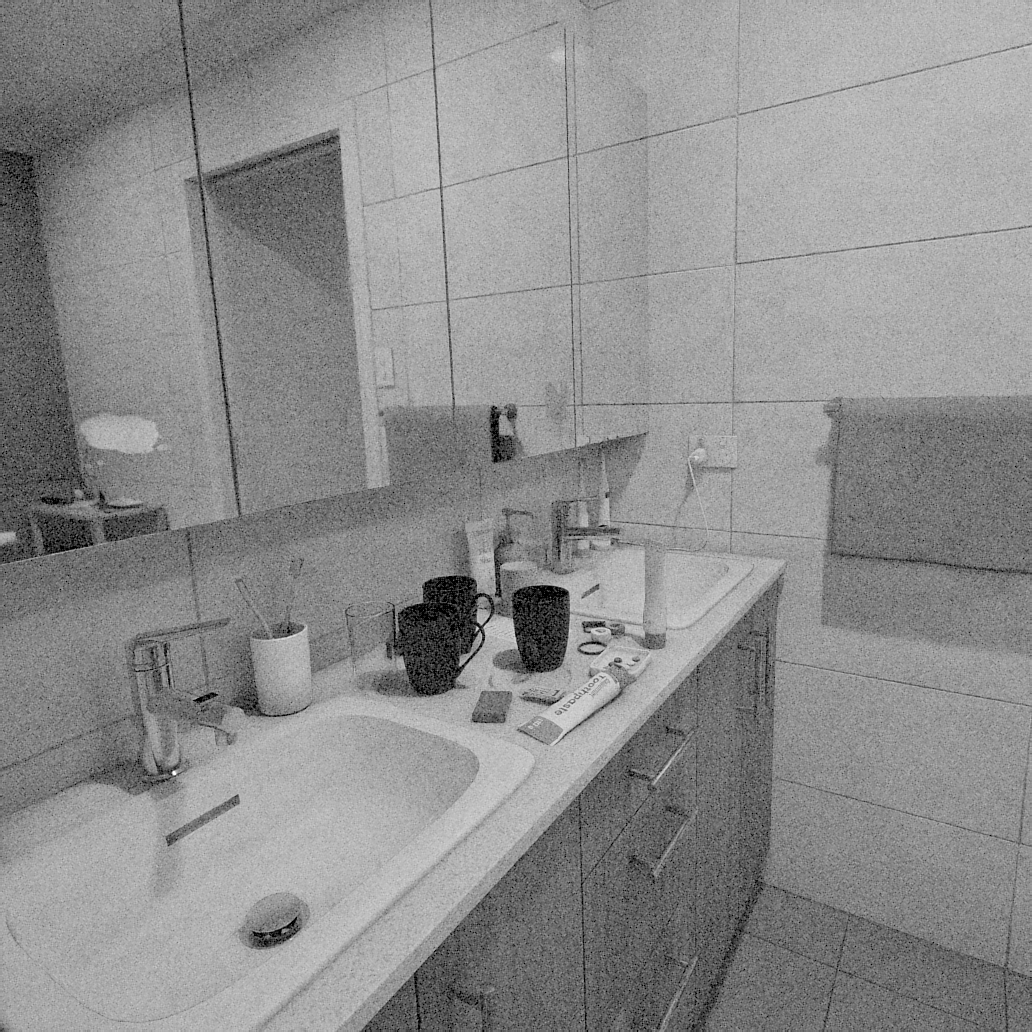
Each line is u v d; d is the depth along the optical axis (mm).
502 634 1144
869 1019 1355
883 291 1360
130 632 790
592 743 790
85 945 627
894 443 1321
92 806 706
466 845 624
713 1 1435
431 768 812
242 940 672
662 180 1558
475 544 1257
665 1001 1074
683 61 1488
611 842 854
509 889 655
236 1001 463
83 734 755
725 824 1307
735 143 1461
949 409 1263
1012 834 1403
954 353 1314
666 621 1056
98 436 607
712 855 1245
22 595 696
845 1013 1370
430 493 1218
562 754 769
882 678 1487
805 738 1602
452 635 917
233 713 670
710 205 1511
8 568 684
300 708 896
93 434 604
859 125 1333
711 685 1170
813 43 1351
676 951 1104
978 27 1211
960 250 1281
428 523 1218
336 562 1044
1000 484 1241
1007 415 1216
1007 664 1355
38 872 598
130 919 664
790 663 1593
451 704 900
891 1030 1331
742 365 1532
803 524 1520
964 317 1295
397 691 945
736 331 1527
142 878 680
